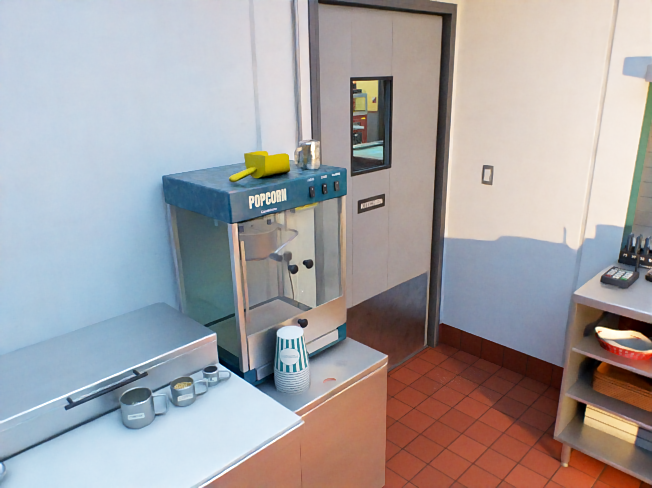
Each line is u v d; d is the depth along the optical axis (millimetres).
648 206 2600
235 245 1564
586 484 2312
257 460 1297
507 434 2638
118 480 1187
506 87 2791
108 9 1579
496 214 3014
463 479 2355
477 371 3193
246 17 1924
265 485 1373
